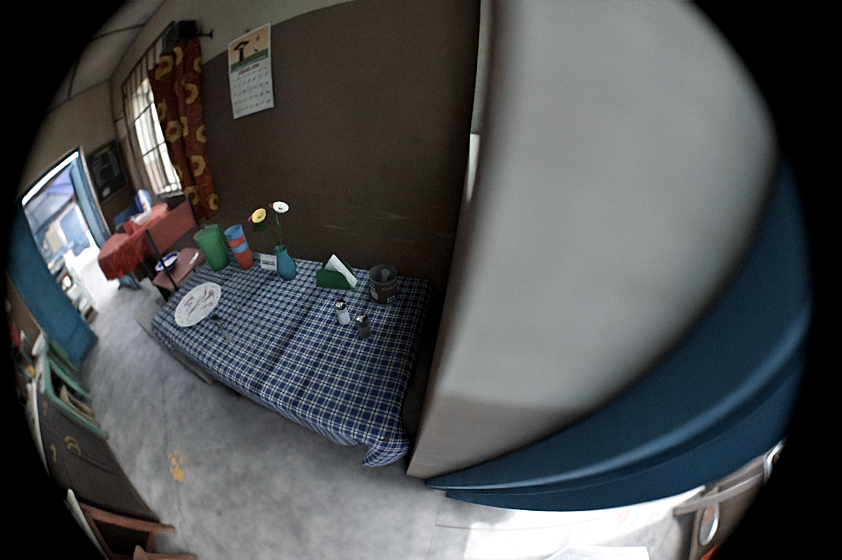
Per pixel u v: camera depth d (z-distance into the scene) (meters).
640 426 0.069
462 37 0.494
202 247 0.757
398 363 0.607
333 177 0.989
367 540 0.685
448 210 0.986
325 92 0.716
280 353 0.614
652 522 0.412
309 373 0.578
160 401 0.977
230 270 0.883
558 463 0.128
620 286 0.056
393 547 0.664
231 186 1.119
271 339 0.646
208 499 0.644
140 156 1.004
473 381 0.112
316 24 0.494
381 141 0.838
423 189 0.947
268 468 0.889
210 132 0.872
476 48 0.514
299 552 0.576
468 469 0.359
